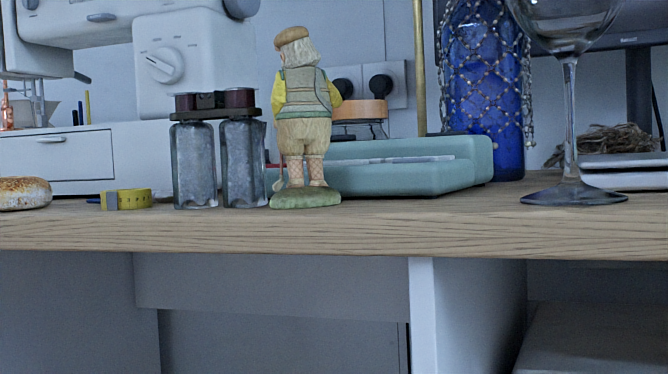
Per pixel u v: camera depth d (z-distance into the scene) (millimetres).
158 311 1320
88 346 1093
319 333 1185
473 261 581
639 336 726
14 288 958
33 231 551
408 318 1007
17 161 808
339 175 548
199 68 730
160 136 724
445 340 470
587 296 1005
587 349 690
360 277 1032
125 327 1179
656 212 370
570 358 665
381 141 641
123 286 1176
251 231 470
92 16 764
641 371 618
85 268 1091
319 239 450
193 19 728
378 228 433
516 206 430
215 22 738
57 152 783
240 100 522
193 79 734
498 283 718
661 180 477
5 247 565
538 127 1015
